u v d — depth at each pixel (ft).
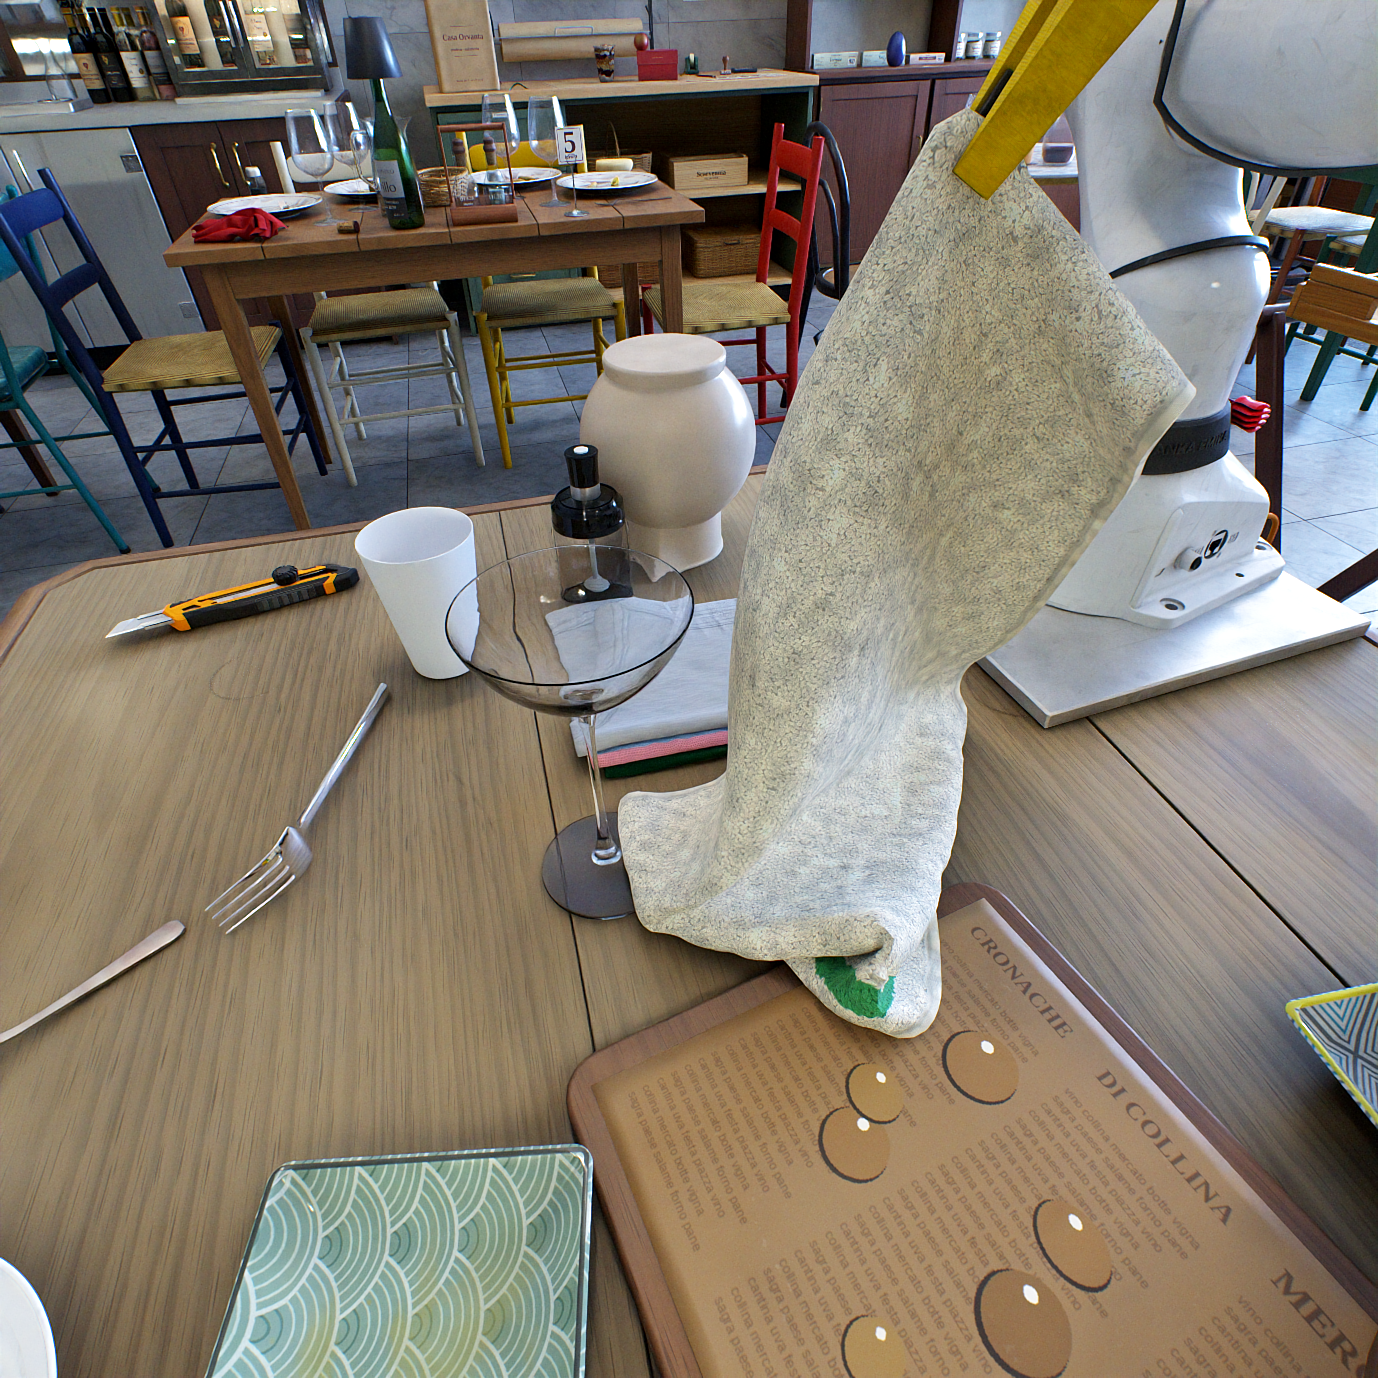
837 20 12.800
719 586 2.220
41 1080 1.225
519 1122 1.159
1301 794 1.589
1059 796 1.603
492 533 2.484
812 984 1.240
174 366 6.924
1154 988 1.288
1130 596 1.936
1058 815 1.566
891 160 13.006
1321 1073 1.180
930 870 1.354
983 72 12.619
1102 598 1.962
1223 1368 0.902
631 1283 0.981
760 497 1.168
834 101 12.305
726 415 2.014
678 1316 0.952
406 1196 1.048
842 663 1.141
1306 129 1.297
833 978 1.221
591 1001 1.298
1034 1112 1.114
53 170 10.041
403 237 6.029
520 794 1.648
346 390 9.028
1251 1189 1.036
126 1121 1.176
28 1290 0.967
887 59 12.352
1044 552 1.310
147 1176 1.118
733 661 1.288
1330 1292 0.952
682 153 12.886
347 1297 0.987
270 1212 1.015
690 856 1.422
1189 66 1.406
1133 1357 0.911
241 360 6.394
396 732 1.802
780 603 1.124
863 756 1.528
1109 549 1.905
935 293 0.947
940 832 1.465
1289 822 1.537
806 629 1.113
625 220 6.331
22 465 9.139
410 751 1.754
